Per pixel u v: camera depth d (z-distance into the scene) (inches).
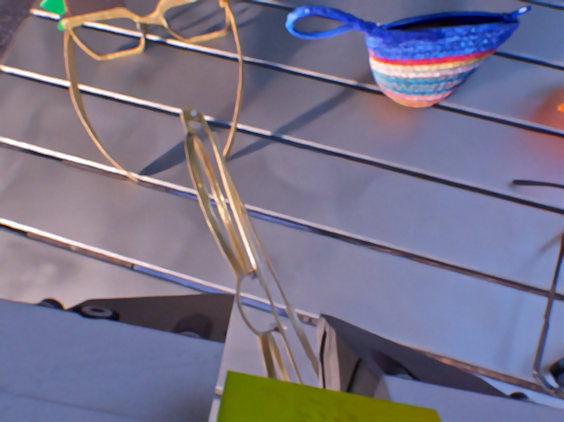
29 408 2.03
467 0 16.05
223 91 15.20
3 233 13.85
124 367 2.51
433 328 12.43
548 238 13.12
